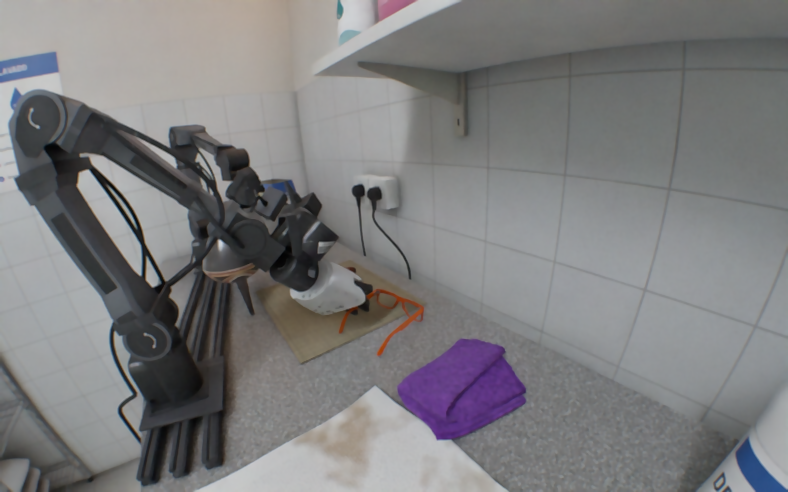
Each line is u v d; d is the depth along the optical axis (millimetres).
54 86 646
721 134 243
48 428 795
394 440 339
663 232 327
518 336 513
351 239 1085
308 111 1100
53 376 810
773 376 232
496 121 492
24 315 723
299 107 1161
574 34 271
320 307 502
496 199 542
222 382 411
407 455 318
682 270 315
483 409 363
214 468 301
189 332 579
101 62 716
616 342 413
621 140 341
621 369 413
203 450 305
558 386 393
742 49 198
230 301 703
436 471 296
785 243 211
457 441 333
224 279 613
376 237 937
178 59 863
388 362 482
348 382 443
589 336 451
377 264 863
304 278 419
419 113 637
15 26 515
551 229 466
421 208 724
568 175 418
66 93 677
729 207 255
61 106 209
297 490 279
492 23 258
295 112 1185
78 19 628
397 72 433
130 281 314
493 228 566
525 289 540
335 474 298
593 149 376
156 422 331
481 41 317
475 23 259
